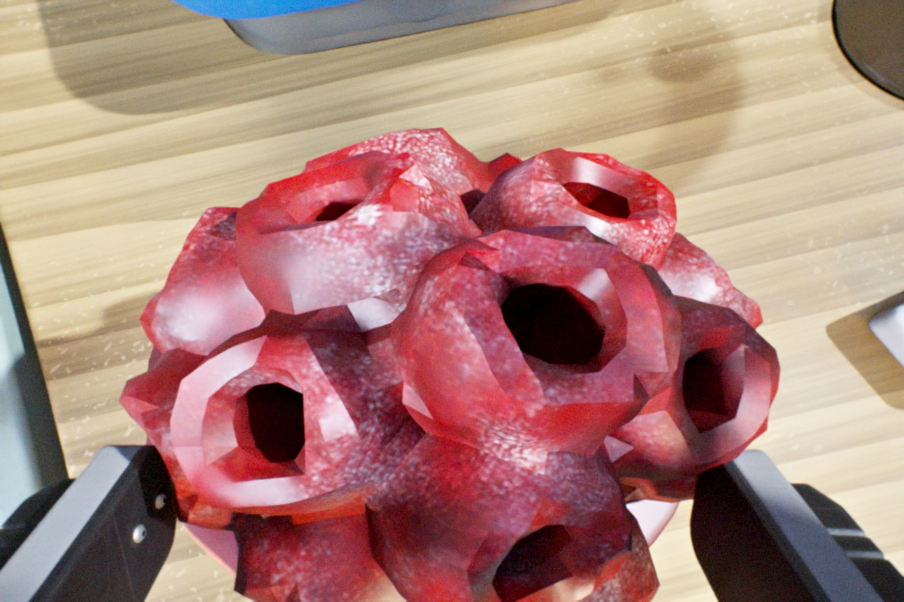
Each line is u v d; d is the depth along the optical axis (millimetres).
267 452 97
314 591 98
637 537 115
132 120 218
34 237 208
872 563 92
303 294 95
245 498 91
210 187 213
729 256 206
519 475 86
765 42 225
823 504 103
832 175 213
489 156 215
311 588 98
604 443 97
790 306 202
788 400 195
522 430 82
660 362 84
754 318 124
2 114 219
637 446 97
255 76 222
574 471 88
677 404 95
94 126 218
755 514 95
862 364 198
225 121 218
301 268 94
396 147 123
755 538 95
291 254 94
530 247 86
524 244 86
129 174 214
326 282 94
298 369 88
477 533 83
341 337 93
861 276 205
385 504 91
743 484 100
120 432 194
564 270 88
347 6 229
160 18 228
